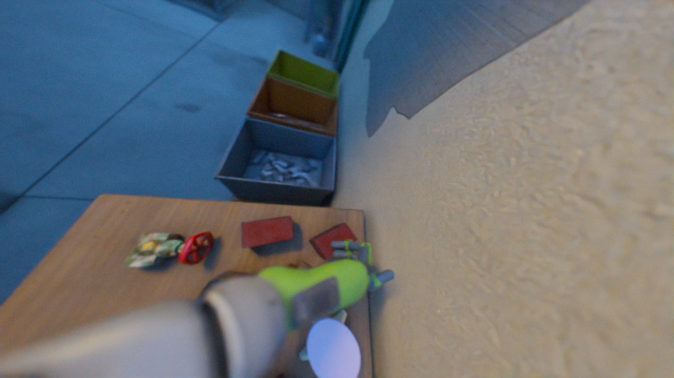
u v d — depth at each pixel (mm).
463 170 208
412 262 256
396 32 471
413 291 243
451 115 241
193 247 223
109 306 194
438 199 234
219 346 74
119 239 223
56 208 704
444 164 236
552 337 121
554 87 145
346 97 926
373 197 412
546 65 153
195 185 949
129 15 1342
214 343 74
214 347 73
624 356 96
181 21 1544
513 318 141
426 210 250
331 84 1195
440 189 234
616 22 121
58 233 675
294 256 296
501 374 141
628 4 118
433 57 301
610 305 103
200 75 1333
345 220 371
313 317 119
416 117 316
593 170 118
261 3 2356
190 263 213
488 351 152
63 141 816
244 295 91
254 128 705
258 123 675
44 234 660
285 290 113
